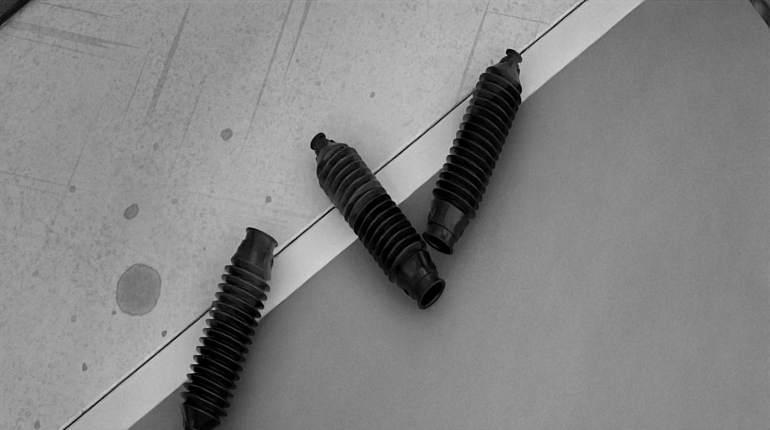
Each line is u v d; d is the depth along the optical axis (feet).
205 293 4.168
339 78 4.327
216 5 4.410
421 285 4.013
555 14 4.349
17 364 4.138
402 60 4.333
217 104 4.323
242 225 4.218
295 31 4.374
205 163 4.274
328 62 4.342
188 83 4.345
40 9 4.434
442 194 4.071
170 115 4.320
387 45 4.348
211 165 4.272
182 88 4.342
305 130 4.287
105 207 4.252
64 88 4.360
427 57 4.332
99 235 4.230
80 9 4.427
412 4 4.380
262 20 4.389
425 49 4.339
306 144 4.276
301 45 4.361
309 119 4.296
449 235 4.065
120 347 4.137
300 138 4.281
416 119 4.280
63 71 4.375
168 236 4.219
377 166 4.247
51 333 4.158
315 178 4.246
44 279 4.202
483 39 4.339
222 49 4.370
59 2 4.437
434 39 4.346
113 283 4.189
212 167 4.270
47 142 4.316
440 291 4.091
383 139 4.268
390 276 4.052
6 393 4.117
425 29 4.356
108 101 4.342
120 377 4.114
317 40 4.363
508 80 4.160
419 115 4.283
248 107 4.316
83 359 4.133
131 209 4.247
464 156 4.098
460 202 4.064
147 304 4.167
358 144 4.268
